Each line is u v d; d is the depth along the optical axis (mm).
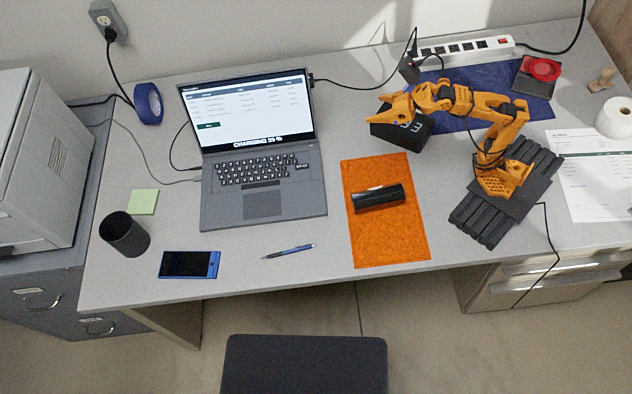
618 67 1299
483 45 1318
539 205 1079
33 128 1097
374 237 1078
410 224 1085
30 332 1845
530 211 1074
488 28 1421
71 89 1477
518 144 1124
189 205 1183
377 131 1205
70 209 1205
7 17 1231
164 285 1076
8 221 1044
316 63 1398
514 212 1026
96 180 1308
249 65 1424
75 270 1197
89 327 1656
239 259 1090
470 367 1605
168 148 1288
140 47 1358
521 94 1251
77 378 1731
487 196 1054
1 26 1253
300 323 1748
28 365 1777
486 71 1307
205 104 1120
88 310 1069
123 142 1317
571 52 1313
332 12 1315
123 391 1689
